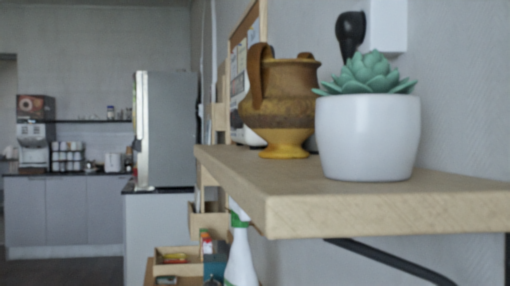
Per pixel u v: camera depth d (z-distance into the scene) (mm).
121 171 5394
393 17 560
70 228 5242
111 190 5279
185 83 3852
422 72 529
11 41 5674
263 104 646
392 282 605
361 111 377
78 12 5751
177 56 5904
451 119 476
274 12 1261
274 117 645
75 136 5788
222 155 767
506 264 392
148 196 3807
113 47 5812
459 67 462
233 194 479
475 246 440
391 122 376
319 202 321
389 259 366
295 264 1072
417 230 330
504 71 400
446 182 389
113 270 4837
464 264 457
